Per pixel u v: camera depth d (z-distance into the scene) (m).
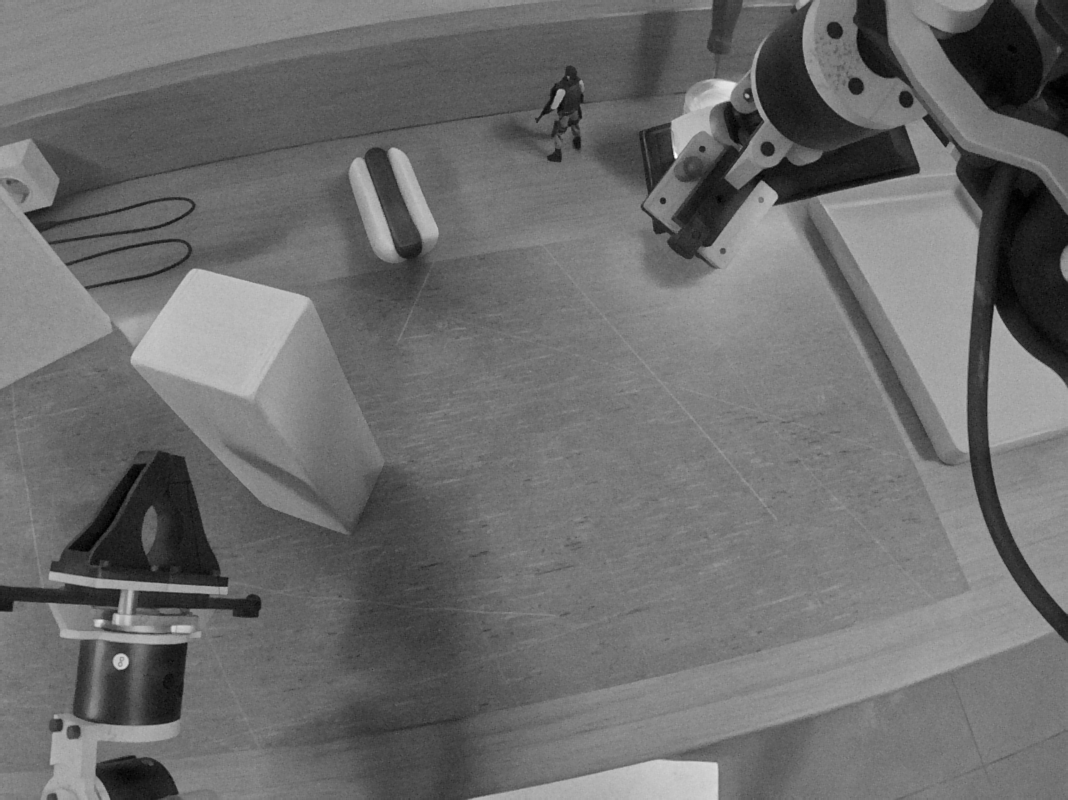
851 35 0.202
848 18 0.201
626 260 0.620
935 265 0.613
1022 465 0.508
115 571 0.300
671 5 0.659
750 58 0.722
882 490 0.500
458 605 0.463
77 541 0.313
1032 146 0.126
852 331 0.578
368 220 0.602
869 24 0.176
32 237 0.474
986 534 0.479
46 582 0.469
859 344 0.571
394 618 0.459
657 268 0.615
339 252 0.633
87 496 0.506
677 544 0.483
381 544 0.486
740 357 0.564
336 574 0.475
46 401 0.552
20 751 0.405
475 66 0.674
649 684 0.435
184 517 0.355
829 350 0.566
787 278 0.607
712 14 0.610
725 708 0.425
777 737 1.196
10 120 0.598
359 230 0.647
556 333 0.579
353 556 0.482
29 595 0.274
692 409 0.539
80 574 0.296
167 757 0.409
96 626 0.313
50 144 0.631
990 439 0.517
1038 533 0.478
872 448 0.518
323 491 0.417
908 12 0.139
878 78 0.205
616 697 0.431
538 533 0.489
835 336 0.574
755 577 0.469
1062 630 0.178
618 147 0.703
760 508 0.495
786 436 0.525
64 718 0.288
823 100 0.214
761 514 0.493
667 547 0.482
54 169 0.658
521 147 0.705
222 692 0.432
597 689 0.433
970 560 0.470
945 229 0.638
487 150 0.703
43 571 0.474
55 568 0.306
